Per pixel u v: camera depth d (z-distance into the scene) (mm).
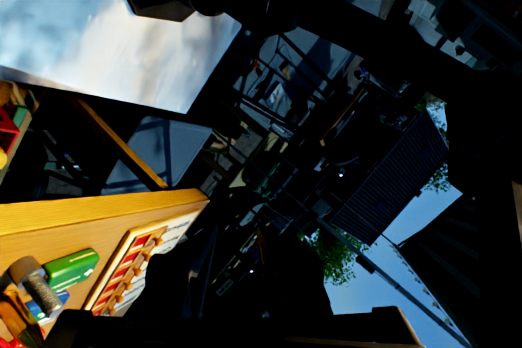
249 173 1748
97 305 499
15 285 279
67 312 109
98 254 396
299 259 137
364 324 114
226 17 513
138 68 433
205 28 490
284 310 128
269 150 1890
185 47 484
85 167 851
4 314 258
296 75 2856
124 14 348
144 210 432
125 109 788
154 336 107
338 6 288
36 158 838
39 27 273
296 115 3636
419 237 3838
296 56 2522
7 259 246
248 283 6651
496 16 2463
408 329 111
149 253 529
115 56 383
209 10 353
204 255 163
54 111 885
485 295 201
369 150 8304
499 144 235
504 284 188
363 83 6688
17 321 258
